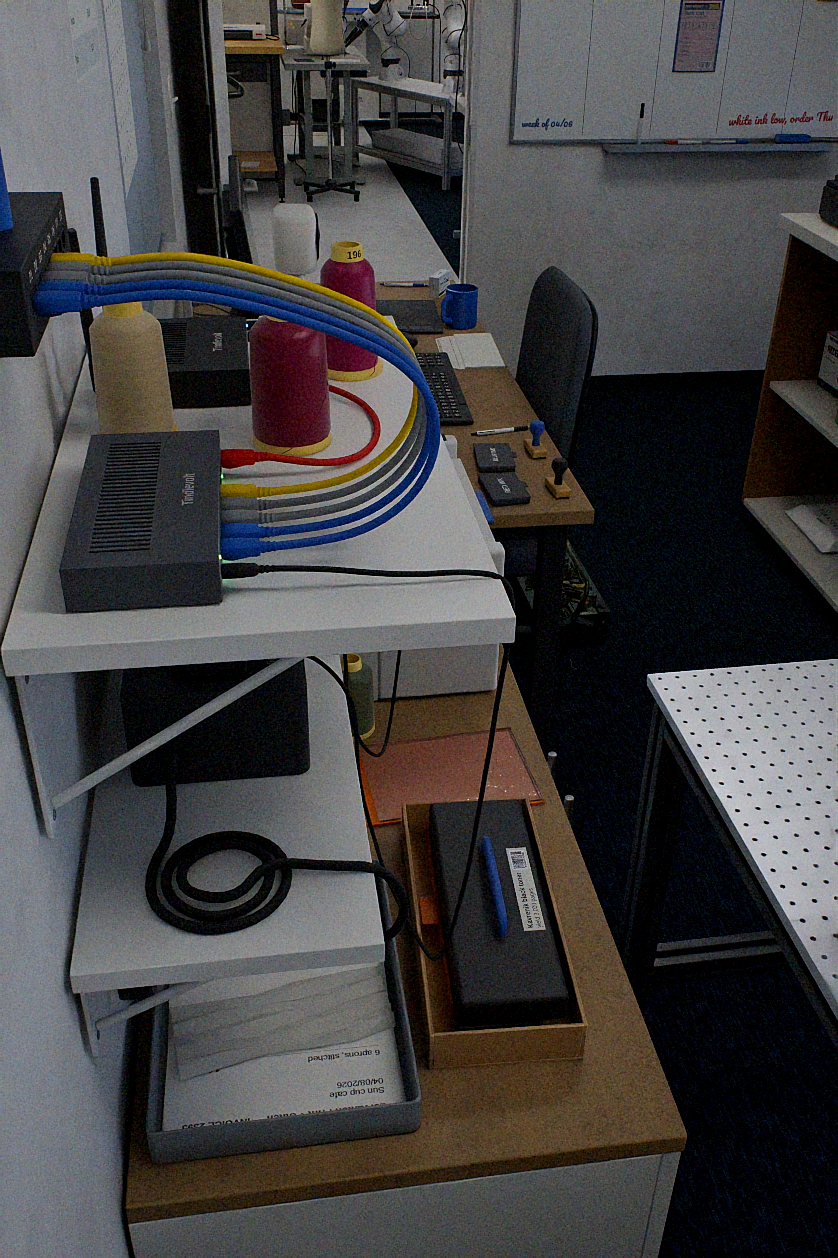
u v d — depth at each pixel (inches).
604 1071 43.51
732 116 164.21
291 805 37.56
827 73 163.06
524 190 165.78
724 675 63.29
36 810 29.57
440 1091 42.65
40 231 26.19
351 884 34.60
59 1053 30.54
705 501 150.40
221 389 37.93
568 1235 43.65
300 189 306.35
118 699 42.32
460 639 27.54
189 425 36.95
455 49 297.47
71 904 33.59
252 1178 39.63
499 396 100.53
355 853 35.72
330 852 35.74
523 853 49.56
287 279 28.32
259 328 33.54
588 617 118.56
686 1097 75.13
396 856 53.06
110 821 36.75
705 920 88.25
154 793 37.94
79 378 40.35
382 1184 40.13
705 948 74.59
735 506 149.31
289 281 28.35
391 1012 44.71
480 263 170.39
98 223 40.34
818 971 45.84
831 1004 44.97
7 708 27.07
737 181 169.67
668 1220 68.11
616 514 146.72
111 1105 38.53
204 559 27.00
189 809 37.30
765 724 59.57
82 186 46.05
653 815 65.85
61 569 26.48
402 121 395.19
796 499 142.49
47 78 39.09
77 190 44.55
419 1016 45.49
